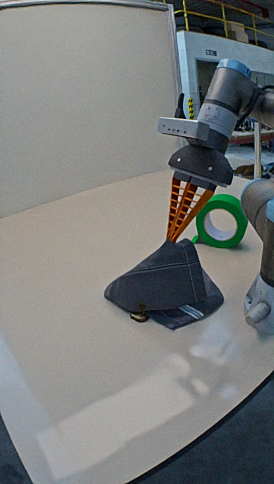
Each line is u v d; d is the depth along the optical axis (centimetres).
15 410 33.8
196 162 45.4
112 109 117.8
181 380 38.2
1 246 82.8
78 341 47.0
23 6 77.8
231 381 36.7
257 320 41.2
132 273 50.7
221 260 65.6
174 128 41.4
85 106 110.5
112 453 28.2
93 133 116.9
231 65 40.3
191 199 45.7
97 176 125.0
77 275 65.6
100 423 32.5
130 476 25.1
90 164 121.1
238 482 78.0
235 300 52.7
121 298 51.8
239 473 81.8
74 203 110.4
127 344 45.8
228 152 606.2
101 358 43.3
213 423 30.9
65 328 50.1
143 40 112.7
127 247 75.4
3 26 77.6
